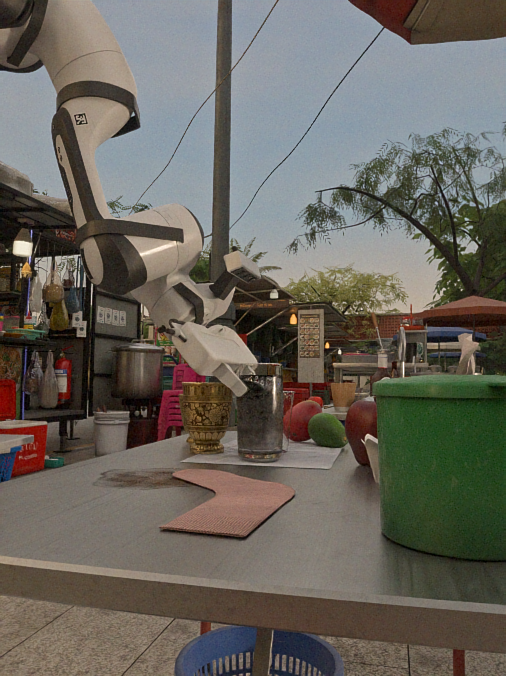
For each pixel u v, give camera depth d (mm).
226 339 844
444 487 346
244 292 7361
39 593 328
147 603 312
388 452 384
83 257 710
